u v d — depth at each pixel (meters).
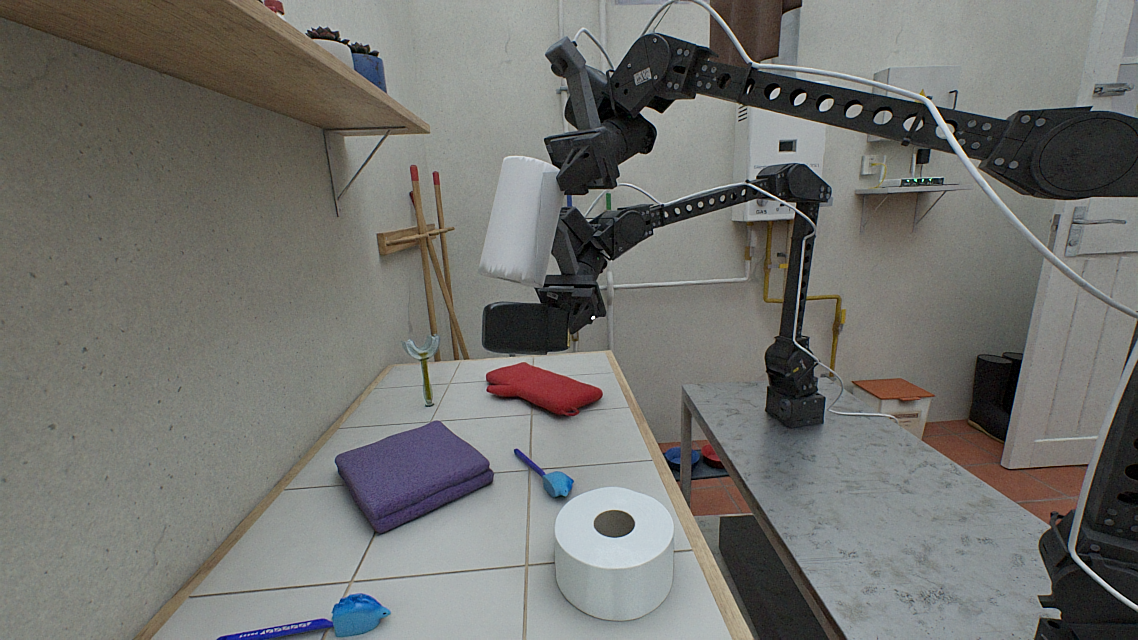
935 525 0.727
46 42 0.426
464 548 0.569
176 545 0.536
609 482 0.690
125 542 0.474
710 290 2.097
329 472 0.749
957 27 1.901
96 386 0.453
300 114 0.815
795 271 0.998
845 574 0.642
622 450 0.776
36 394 0.400
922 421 2.087
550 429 0.859
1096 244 1.701
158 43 0.459
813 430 1.032
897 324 2.209
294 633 0.457
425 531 0.602
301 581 0.529
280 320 0.774
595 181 0.556
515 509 0.638
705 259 2.060
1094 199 1.659
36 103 0.414
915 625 0.562
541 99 1.849
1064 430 1.907
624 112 0.591
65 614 0.412
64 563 0.414
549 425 0.875
